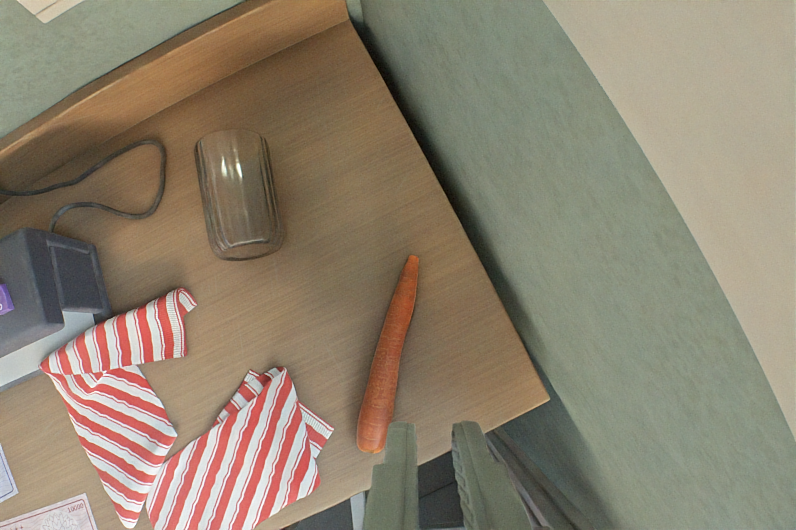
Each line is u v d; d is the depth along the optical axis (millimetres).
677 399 182
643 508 286
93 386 339
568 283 247
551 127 183
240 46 362
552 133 185
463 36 222
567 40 143
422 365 343
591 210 184
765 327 114
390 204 364
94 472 343
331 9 370
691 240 131
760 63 82
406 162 369
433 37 265
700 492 194
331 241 362
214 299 359
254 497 331
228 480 333
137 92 352
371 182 368
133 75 333
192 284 362
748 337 123
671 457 211
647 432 228
